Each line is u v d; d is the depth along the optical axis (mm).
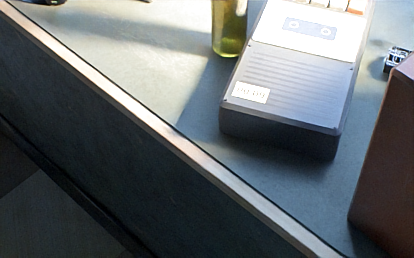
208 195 789
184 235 957
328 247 648
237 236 802
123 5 907
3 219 1313
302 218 668
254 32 773
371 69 808
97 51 846
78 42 859
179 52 839
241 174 708
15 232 1292
